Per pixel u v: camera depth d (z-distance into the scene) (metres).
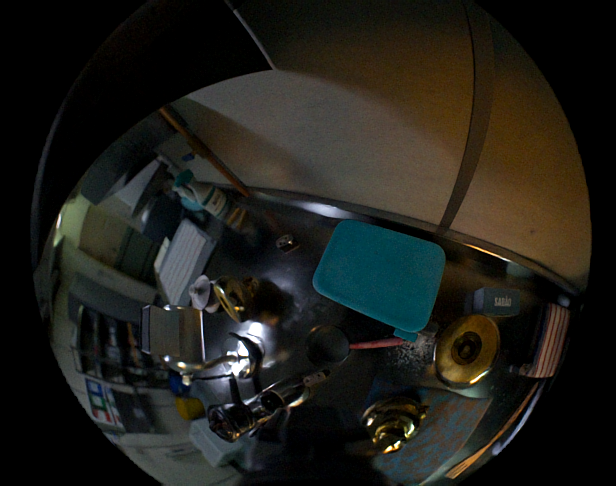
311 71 0.137
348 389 0.252
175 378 1.230
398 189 0.252
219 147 0.388
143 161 0.638
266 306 0.403
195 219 0.767
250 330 0.391
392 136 0.174
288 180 0.406
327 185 0.349
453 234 0.242
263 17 0.075
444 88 0.085
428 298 0.200
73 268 0.729
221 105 0.233
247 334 0.389
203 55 0.078
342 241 0.294
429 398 0.177
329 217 0.424
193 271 0.582
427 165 0.180
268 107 0.213
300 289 0.388
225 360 0.308
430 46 0.057
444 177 0.177
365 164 0.243
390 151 0.196
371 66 0.107
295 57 0.124
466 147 0.120
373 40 0.079
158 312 0.202
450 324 0.187
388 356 0.256
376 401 0.218
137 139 0.217
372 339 0.283
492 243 0.200
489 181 0.128
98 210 1.582
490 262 0.210
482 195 0.152
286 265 0.430
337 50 0.103
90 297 0.866
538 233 0.096
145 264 2.840
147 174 0.781
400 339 0.224
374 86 0.126
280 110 0.212
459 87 0.074
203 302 0.404
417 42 0.060
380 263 0.252
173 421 0.771
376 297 0.234
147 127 0.227
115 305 1.319
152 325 0.179
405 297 0.216
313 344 0.310
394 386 0.221
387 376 0.237
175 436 0.567
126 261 2.381
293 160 0.321
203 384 1.297
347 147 0.229
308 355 0.276
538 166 0.052
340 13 0.061
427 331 0.201
